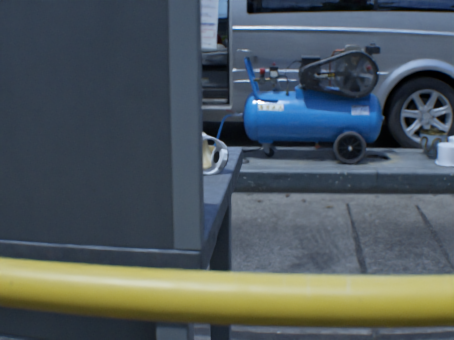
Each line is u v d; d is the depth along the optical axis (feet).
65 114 2.029
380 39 15.687
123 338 2.435
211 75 17.548
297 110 13.167
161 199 2.058
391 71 15.851
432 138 13.745
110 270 1.736
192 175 2.021
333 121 13.078
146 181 2.049
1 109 2.056
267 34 16.064
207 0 12.444
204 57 17.290
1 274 1.739
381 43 15.707
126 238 2.110
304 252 9.502
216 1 12.426
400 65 15.774
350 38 15.792
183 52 1.926
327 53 15.965
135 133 2.013
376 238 10.001
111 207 2.089
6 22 1.977
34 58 1.995
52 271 1.735
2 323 2.505
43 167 2.087
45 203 2.119
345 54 12.622
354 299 1.600
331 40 15.872
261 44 16.142
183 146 2.001
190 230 2.070
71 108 2.021
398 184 12.584
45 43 1.978
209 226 2.341
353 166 13.017
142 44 1.938
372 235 10.150
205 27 12.588
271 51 16.150
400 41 15.623
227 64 16.497
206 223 2.372
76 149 2.054
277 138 13.558
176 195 2.046
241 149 3.733
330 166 13.032
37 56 1.992
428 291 1.586
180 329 2.242
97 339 2.454
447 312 1.563
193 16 1.894
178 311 1.664
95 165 2.059
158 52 1.938
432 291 1.584
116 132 2.021
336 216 11.223
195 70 1.936
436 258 9.022
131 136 2.018
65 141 2.052
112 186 2.069
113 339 2.443
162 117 1.988
